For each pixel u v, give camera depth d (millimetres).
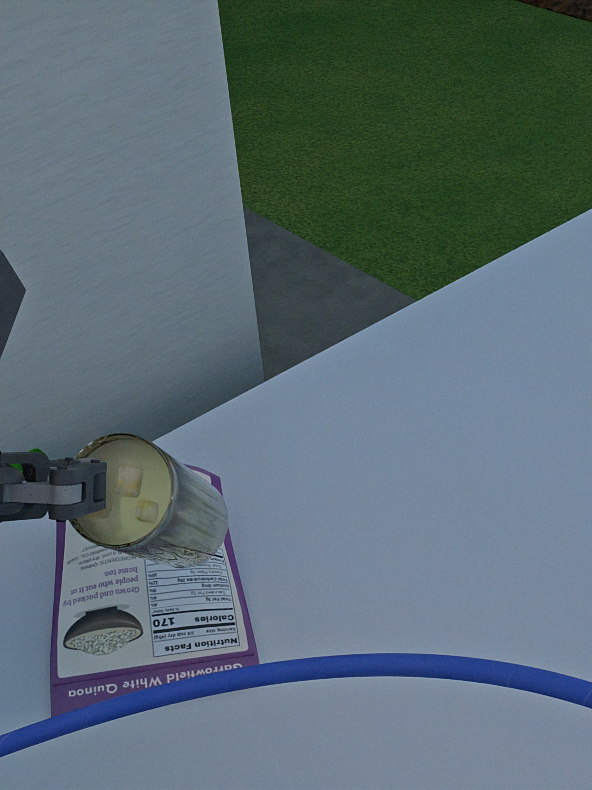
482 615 880
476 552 931
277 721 819
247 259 1183
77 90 976
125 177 1045
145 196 1068
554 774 769
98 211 1042
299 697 834
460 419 1062
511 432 1042
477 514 964
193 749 807
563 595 889
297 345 2623
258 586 921
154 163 1058
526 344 1144
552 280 1229
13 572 955
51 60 949
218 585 897
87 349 1102
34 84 949
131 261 1090
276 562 940
